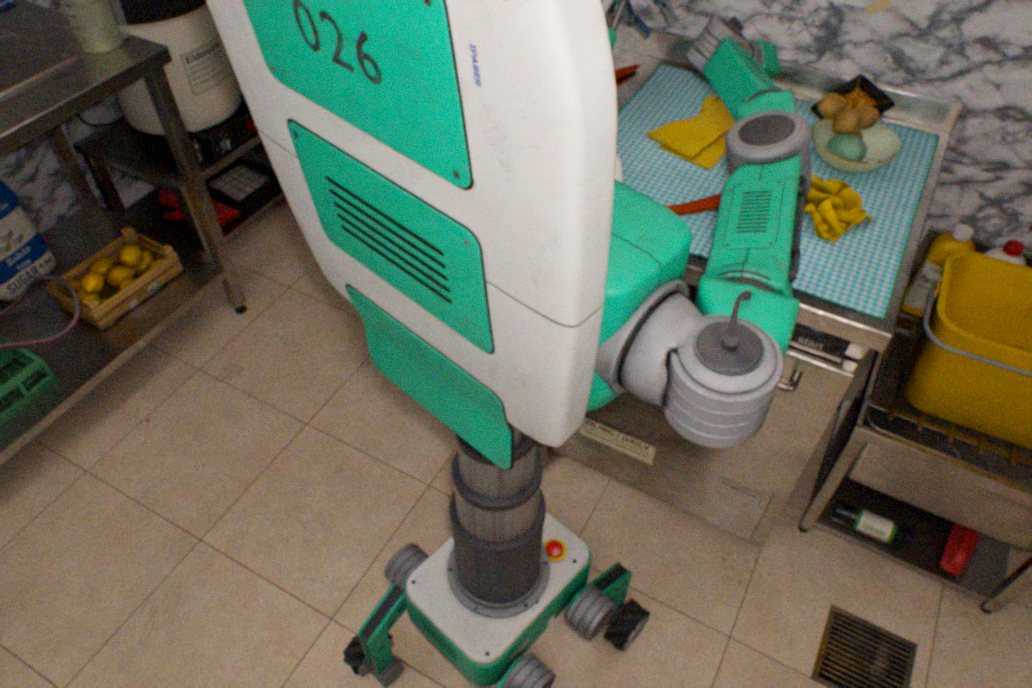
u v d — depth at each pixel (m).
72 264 2.314
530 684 1.348
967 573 1.801
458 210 0.582
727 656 1.723
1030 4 1.381
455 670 1.698
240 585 1.829
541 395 0.692
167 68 2.136
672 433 1.679
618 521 1.955
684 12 1.704
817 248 1.312
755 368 0.677
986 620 1.784
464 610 1.381
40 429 1.919
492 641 1.343
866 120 1.442
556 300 0.569
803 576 1.856
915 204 1.400
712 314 0.738
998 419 1.522
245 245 2.688
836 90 1.594
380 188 0.648
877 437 1.586
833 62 1.617
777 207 0.832
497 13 0.412
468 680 1.683
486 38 0.431
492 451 0.879
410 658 1.715
